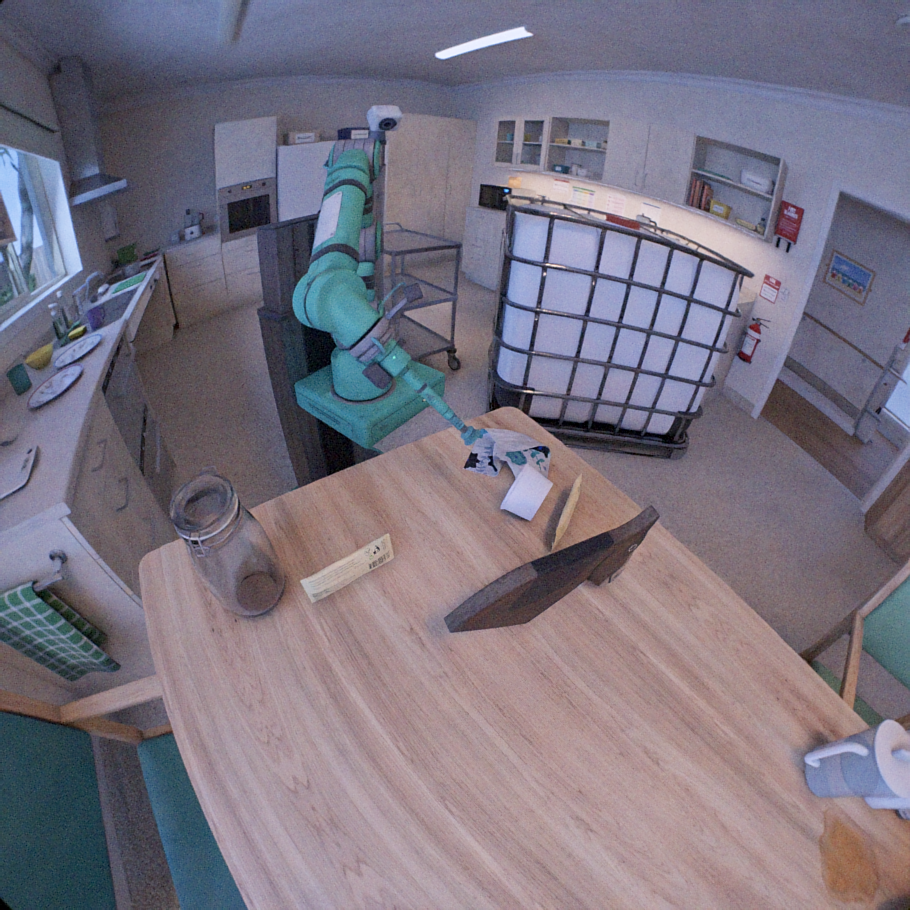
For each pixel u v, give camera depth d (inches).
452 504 28.57
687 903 7.12
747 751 13.32
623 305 59.45
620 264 55.42
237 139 89.32
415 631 20.92
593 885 8.89
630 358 66.81
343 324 18.63
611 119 83.87
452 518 27.59
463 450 33.08
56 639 17.33
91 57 30.84
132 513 33.43
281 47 61.80
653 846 10.10
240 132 87.99
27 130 24.84
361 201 19.95
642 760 14.45
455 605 22.45
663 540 26.79
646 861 9.48
